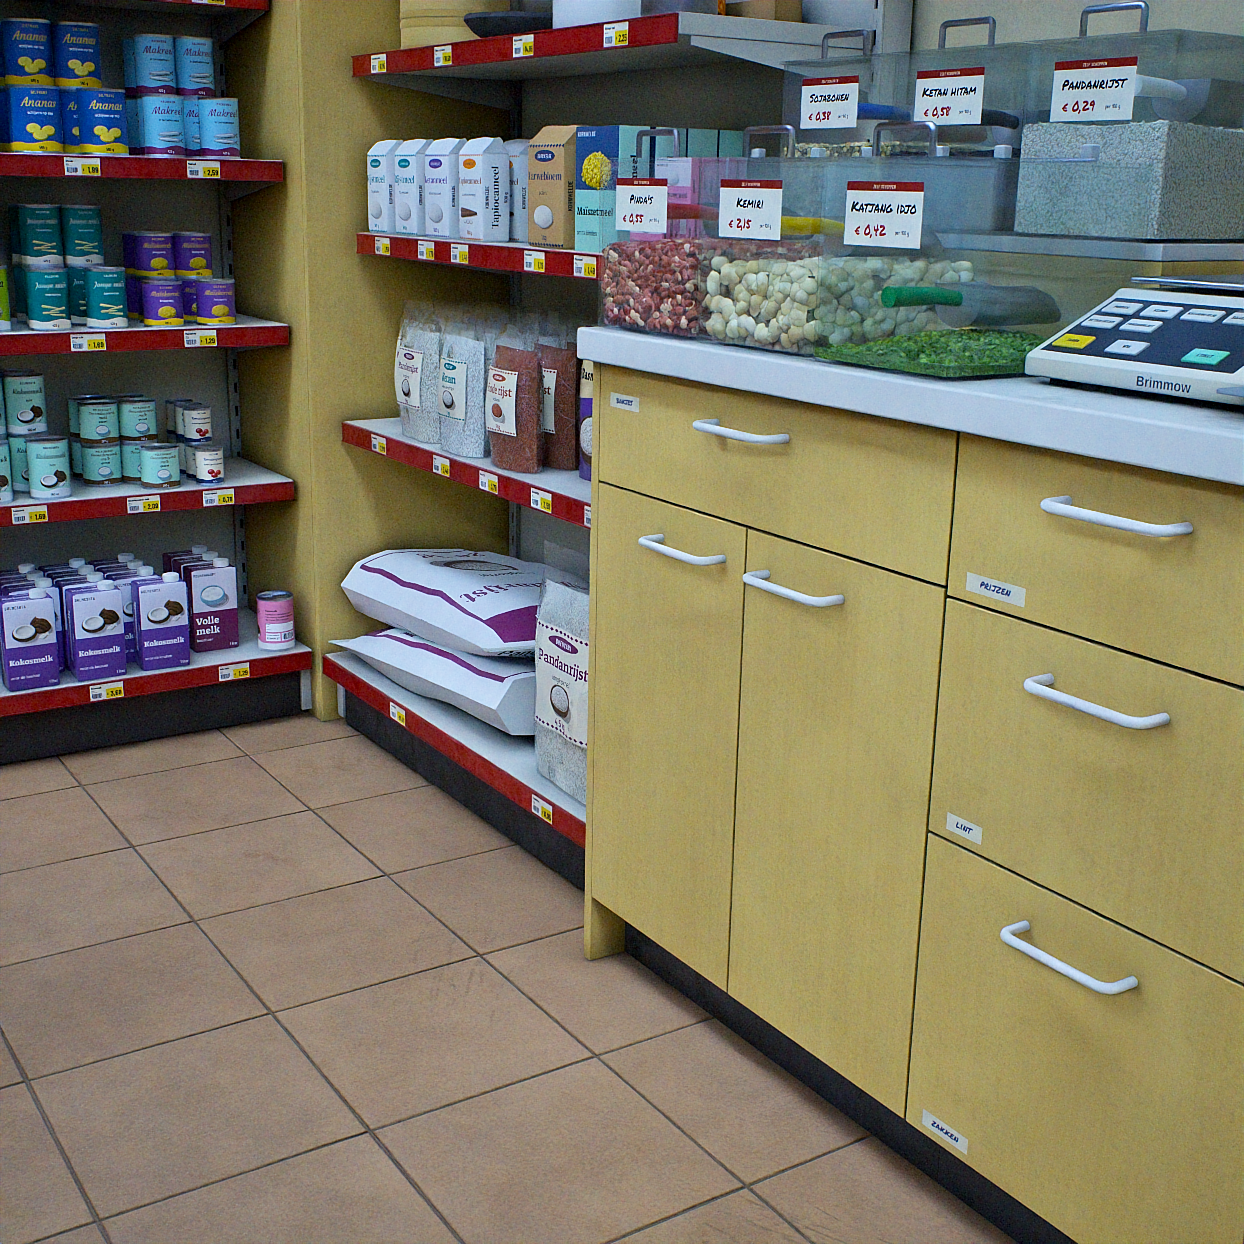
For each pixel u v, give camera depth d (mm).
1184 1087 1368
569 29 2268
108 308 2876
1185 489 1288
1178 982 1359
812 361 1660
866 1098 1841
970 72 1793
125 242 3044
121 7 3036
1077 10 2013
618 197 1918
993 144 2159
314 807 2766
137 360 3242
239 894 2424
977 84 1786
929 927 1620
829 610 1690
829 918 1759
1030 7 2075
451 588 2828
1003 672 1486
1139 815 1371
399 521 3193
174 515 3362
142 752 3012
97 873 2486
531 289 3150
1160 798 1350
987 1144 1589
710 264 1840
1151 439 1280
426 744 2877
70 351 2839
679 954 2034
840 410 1633
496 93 3066
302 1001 2113
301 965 2210
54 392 3166
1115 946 1413
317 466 3066
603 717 2118
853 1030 1749
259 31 3011
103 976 2168
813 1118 1871
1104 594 1372
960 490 1503
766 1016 1887
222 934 2296
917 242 1501
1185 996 1354
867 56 1956
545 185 2407
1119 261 1660
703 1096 1912
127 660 3061
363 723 3118
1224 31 1840
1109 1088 1441
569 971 2209
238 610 3455
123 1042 2004
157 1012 2077
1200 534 1281
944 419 1474
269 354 3186
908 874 1637
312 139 2909
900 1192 1736
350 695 3156
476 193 2599
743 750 1856
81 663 2937
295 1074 1940
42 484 2890
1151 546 1324
